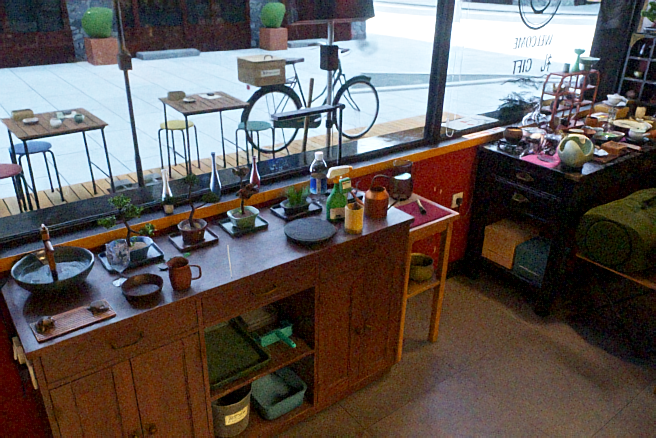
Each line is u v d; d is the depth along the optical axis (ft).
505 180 9.808
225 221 6.925
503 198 9.934
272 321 7.473
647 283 8.394
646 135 9.991
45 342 4.725
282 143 19.092
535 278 9.954
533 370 8.601
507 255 10.340
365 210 7.225
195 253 6.218
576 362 8.799
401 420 7.596
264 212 7.276
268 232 6.741
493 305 10.230
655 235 8.309
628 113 12.275
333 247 6.469
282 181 7.743
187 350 5.707
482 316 9.900
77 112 13.256
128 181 14.797
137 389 5.489
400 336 8.480
